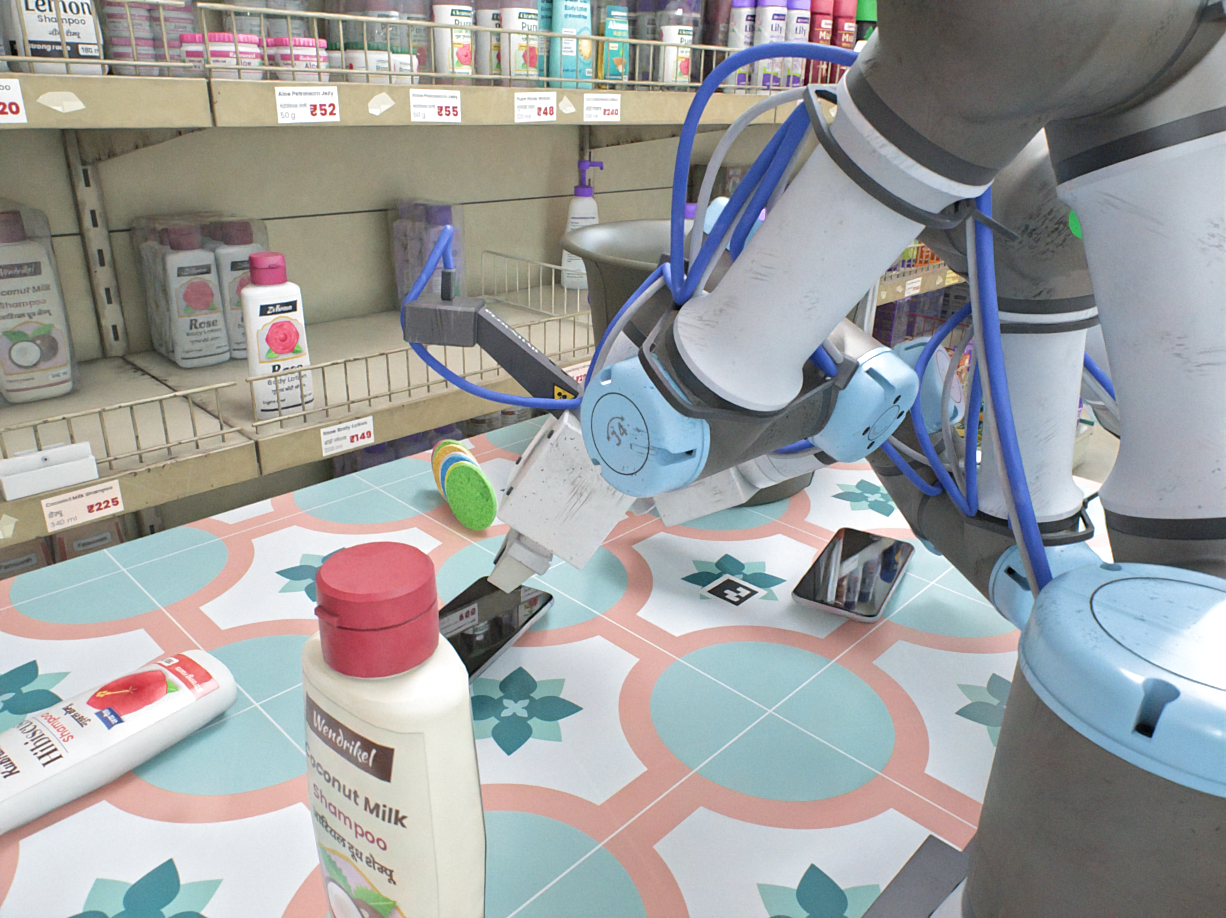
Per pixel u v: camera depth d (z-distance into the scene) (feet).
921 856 1.412
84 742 1.555
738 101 4.293
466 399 3.621
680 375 1.223
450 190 4.932
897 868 1.495
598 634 2.112
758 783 1.671
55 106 2.348
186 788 1.619
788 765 1.718
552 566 2.406
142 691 1.675
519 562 1.761
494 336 1.704
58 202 3.626
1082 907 0.815
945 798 1.648
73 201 3.662
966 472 1.664
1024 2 0.780
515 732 1.784
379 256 4.735
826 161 1.009
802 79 4.806
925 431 1.647
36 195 3.565
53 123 2.357
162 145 3.839
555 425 1.752
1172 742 0.724
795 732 1.807
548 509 1.721
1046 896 0.845
